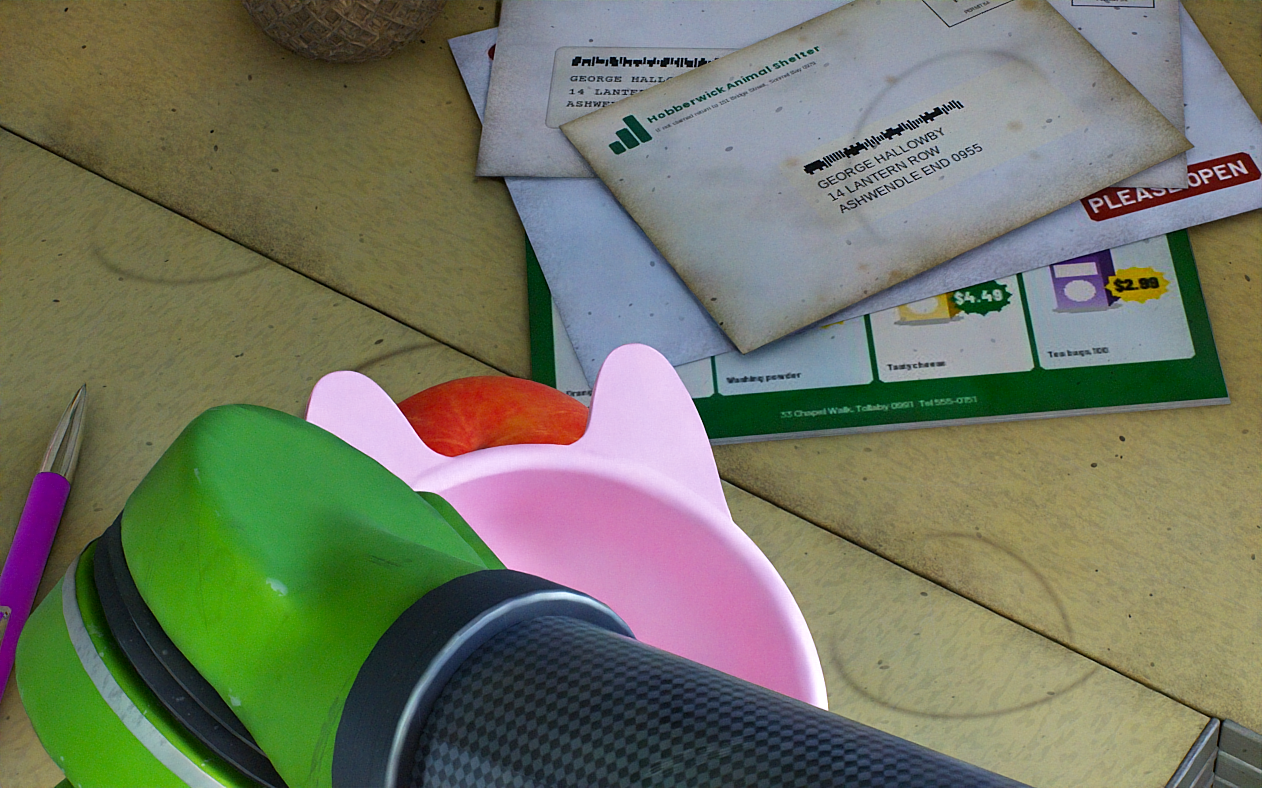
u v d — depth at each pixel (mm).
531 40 1008
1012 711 827
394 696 395
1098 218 942
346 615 411
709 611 715
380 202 970
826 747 359
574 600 408
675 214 948
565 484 700
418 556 423
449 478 684
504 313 935
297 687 410
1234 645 838
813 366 910
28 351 936
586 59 1000
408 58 1014
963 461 886
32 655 438
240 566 417
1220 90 977
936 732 824
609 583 719
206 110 1003
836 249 934
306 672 410
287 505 436
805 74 987
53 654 434
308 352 929
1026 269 930
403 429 686
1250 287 925
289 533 428
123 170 986
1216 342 911
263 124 997
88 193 980
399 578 415
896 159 958
